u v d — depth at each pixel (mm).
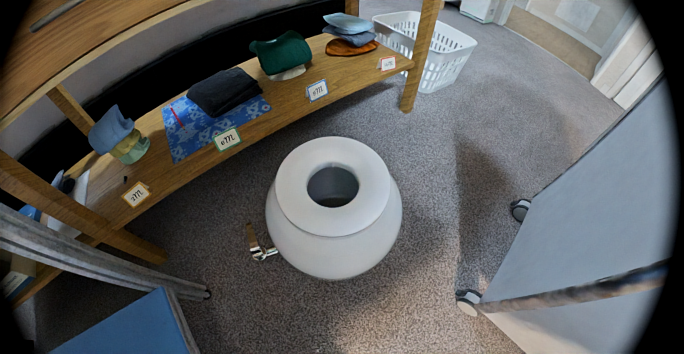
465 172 744
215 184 739
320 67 681
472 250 596
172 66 610
